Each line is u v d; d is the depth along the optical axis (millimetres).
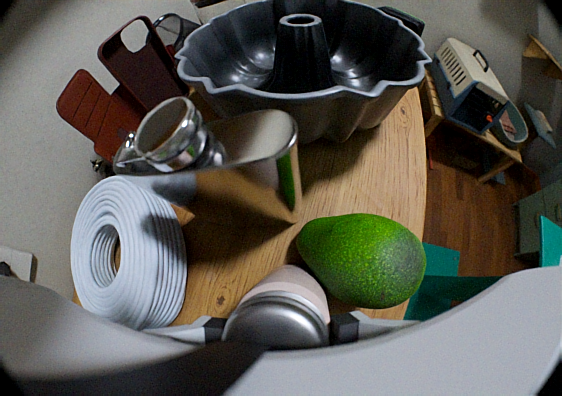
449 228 820
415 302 717
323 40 153
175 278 139
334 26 213
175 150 52
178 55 140
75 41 99
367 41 196
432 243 815
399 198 164
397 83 94
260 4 186
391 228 94
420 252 83
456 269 721
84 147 181
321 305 73
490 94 378
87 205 149
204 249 173
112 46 121
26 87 63
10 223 73
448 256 759
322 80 188
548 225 126
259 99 103
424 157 174
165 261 133
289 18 145
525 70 287
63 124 137
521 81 357
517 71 339
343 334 59
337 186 177
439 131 1040
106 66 128
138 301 109
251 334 50
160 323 129
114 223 138
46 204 132
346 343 58
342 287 94
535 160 610
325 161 188
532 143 553
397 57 162
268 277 101
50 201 138
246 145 64
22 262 84
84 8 80
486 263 682
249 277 159
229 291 156
